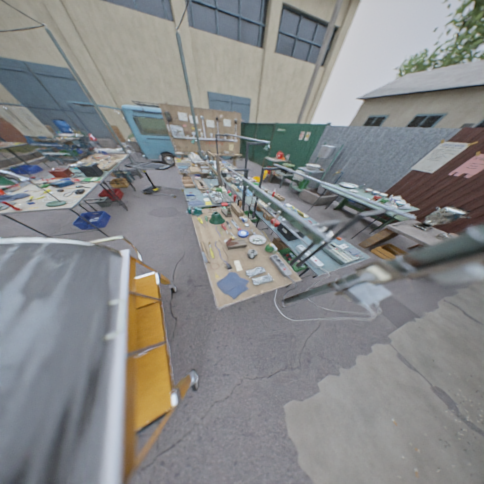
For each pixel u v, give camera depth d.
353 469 0.688
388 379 0.956
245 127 6.183
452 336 1.202
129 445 0.343
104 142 6.168
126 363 0.442
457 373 1.007
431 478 0.683
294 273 0.853
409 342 1.143
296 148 3.937
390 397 0.890
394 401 0.877
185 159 2.866
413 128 1.960
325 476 0.669
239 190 1.821
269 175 4.435
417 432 0.789
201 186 1.864
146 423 0.516
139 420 0.520
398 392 0.910
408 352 1.088
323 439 0.750
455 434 0.793
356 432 0.775
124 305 0.517
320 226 0.472
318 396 0.872
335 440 0.750
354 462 0.703
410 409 0.856
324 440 0.748
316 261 0.899
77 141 4.585
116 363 0.394
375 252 1.967
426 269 0.335
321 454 0.714
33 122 3.414
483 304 1.471
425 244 1.462
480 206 1.685
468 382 0.973
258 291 0.741
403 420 0.820
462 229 1.847
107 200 2.507
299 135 3.692
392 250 1.991
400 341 1.144
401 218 2.186
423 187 2.048
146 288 0.929
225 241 1.043
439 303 1.444
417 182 2.086
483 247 0.269
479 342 1.179
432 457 0.730
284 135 4.192
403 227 1.683
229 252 0.957
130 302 0.600
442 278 0.327
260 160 5.922
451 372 1.010
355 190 2.294
